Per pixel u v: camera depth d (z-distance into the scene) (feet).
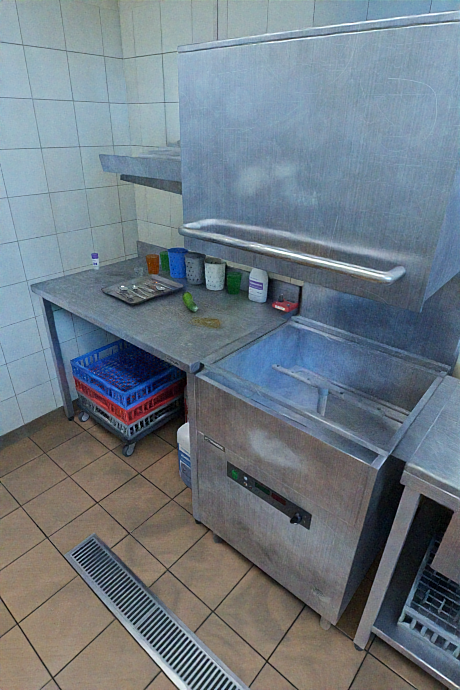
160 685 4.261
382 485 3.644
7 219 6.158
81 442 7.550
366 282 2.659
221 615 4.916
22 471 6.882
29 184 6.234
